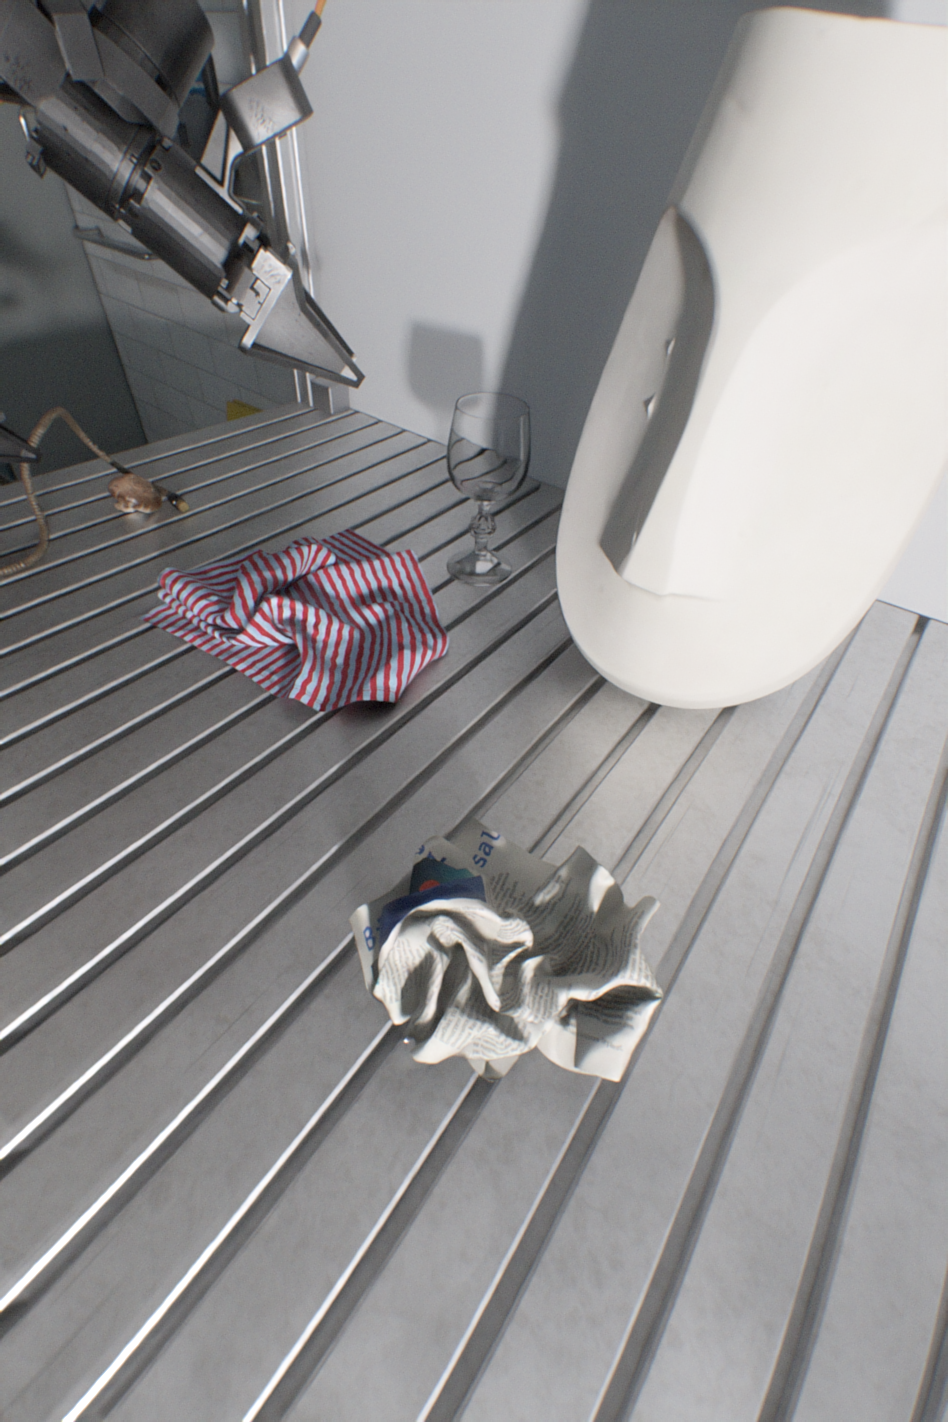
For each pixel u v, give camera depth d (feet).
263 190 2.418
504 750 1.408
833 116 0.817
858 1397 0.725
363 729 1.434
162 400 6.879
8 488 2.161
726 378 0.983
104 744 1.388
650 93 1.651
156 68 1.150
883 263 0.878
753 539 1.133
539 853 1.261
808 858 1.243
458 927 0.948
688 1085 0.946
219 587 1.780
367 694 1.444
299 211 2.461
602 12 1.628
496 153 1.954
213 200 1.244
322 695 1.490
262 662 1.582
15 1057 0.935
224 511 2.142
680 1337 0.758
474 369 2.382
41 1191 0.827
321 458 2.497
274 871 1.162
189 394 6.475
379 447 2.607
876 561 1.161
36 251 6.023
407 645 1.556
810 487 1.069
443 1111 0.905
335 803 1.279
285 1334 0.744
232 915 1.098
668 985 1.087
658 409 1.160
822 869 1.273
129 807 1.252
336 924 1.093
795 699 1.583
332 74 2.153
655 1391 0.725
